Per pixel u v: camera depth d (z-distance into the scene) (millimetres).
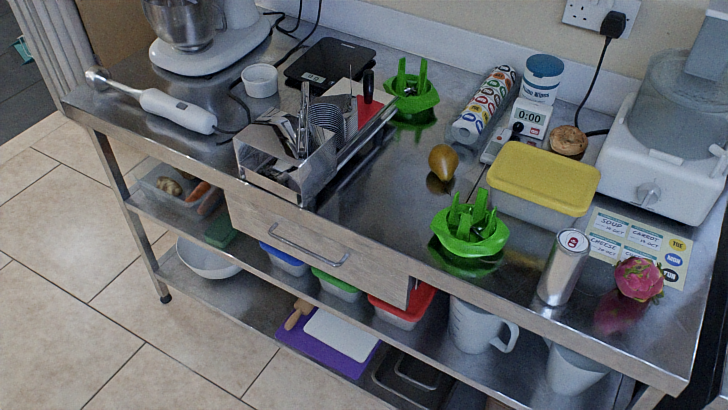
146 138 1312
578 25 1264
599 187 1165
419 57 1558
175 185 1673
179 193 1689
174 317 2032
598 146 1302
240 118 1365
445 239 1066
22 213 2377
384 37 1590
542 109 1282
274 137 1110
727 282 1102
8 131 2753
